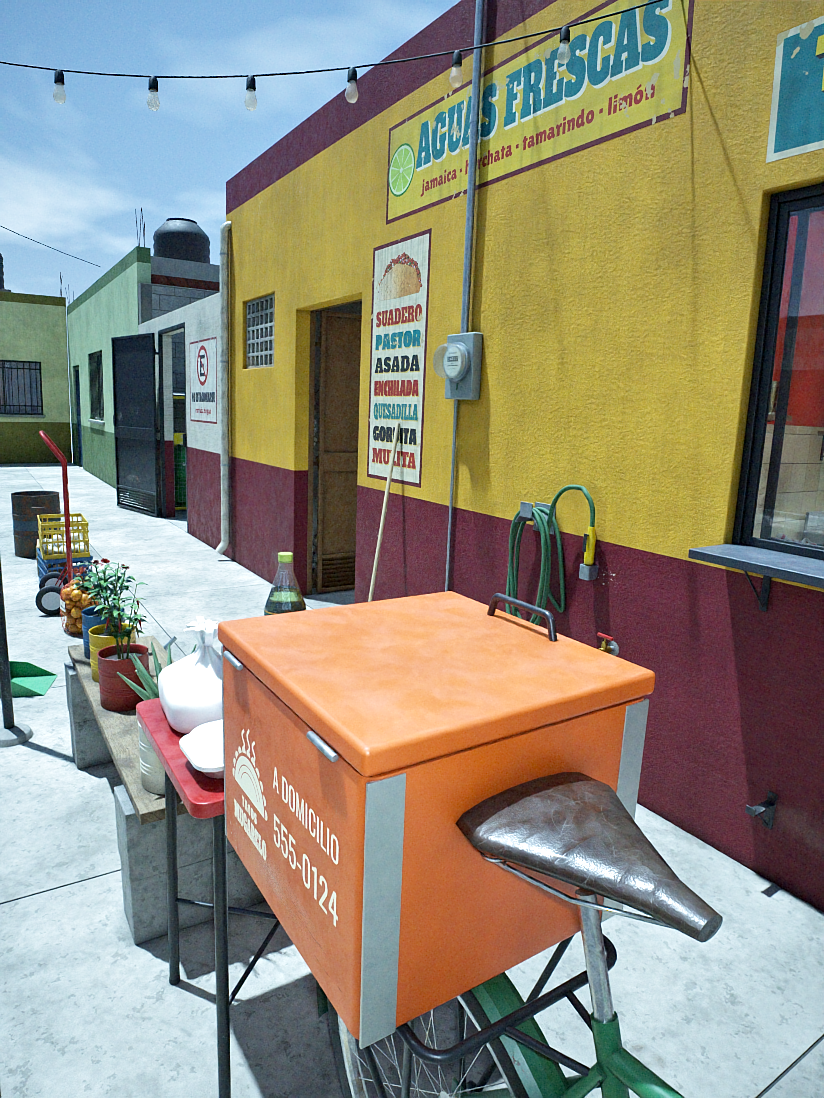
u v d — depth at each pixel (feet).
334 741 2.282
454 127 10.424
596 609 8.749
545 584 9.132
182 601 16.195
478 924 2.559
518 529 9.887
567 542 9.095
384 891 2.265
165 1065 4.722
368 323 13.013
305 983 5.514
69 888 6.465
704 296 7.157
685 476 7.522
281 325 16.449
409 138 11.448
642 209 7.713
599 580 8.674
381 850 2.226
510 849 2.222
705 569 7.394
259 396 17.953
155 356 27.093
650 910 1.991
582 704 2.630
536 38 8.849
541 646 3.125
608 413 8.361
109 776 8.491
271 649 2.951
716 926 1.930
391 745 2.165
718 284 7.011
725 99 6.758
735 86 6.657
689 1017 5.284
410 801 2.260
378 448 13.023
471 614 3.583
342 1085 4.049
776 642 6.772
